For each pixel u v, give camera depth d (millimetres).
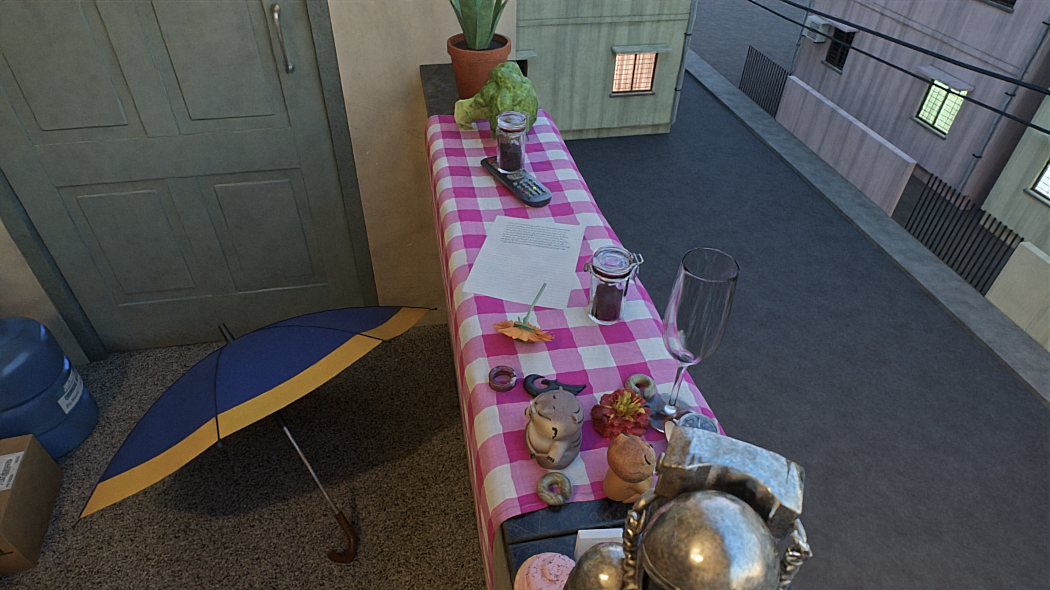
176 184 1674
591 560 348
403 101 1609
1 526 1362
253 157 1664
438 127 1260
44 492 1552
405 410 1842
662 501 333
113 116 1532
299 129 1637
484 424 688
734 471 304
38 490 1528
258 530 1542
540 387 730
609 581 337
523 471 638
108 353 2005
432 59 1553
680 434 322
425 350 2037
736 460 306
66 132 1541
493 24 1280
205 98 1545
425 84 1452
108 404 1845
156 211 1716
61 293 1795
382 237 1867
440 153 1174
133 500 1600
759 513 307
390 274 1962
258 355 1262
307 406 1850
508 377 741
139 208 1701
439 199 1074
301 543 1517
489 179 1107
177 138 1594
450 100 1381
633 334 800
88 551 1492
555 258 925
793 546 297
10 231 1645
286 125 1633
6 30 1369
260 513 1578
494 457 652
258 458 1706
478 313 821
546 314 829
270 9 1440
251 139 1631
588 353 774
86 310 1879
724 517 277
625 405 677
